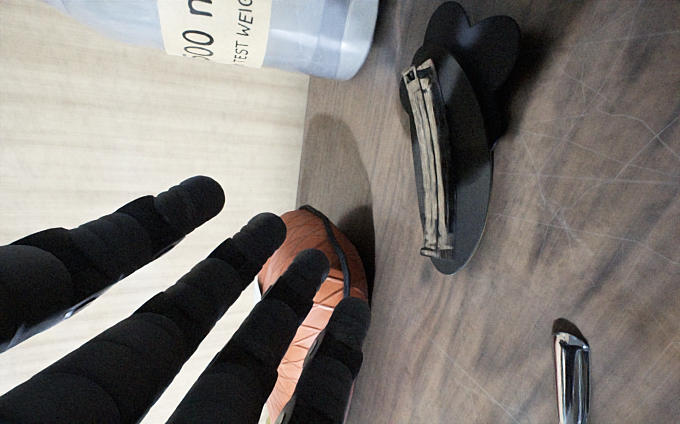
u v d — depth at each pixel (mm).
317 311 156
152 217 67
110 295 317
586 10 77
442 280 127
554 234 85
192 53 160
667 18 63
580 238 79
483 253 108
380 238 173
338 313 101
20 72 220
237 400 61
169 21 139
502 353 101
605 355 74
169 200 71
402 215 152
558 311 84
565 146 82
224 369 69
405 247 151
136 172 274
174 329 63
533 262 91
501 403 102
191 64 252
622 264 71
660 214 65
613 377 73
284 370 175
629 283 70
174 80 253
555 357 83
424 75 111
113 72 237
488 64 96
